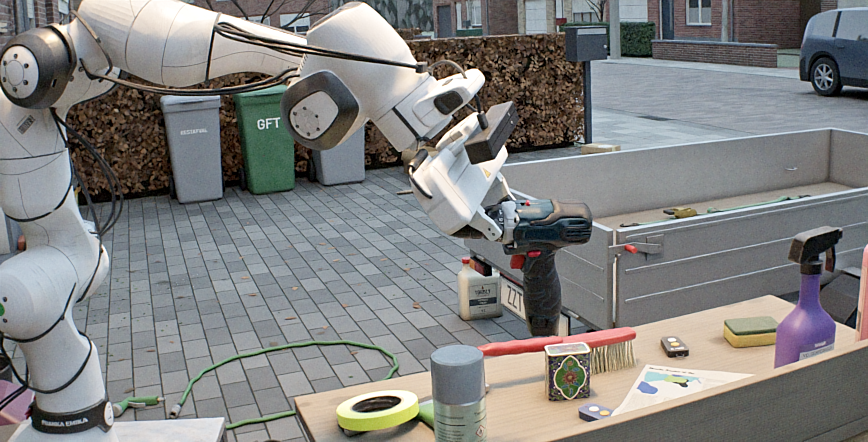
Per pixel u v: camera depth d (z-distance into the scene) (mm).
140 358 3534
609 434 945
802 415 1071
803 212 2567
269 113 6752
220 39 1025
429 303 4112
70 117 6787
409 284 4421
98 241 1248
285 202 6595
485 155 901
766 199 3782
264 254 5122
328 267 4792
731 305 1627
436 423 977
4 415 2006
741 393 1015
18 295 1042
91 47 1008
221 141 7235
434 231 5485
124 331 3868
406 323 3855
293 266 4841
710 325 1532
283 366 3417
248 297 4316
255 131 6747
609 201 3609
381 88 926
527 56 8293
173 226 5967
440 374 952
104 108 6885
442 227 912
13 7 6217
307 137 971
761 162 3902
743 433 1032
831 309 2554
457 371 944
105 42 996
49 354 1122
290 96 958
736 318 1472
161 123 7098
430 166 908
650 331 1523
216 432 1386
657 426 971
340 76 933
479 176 973
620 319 2365
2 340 1099
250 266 4878
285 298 4279
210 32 1012
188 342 3712
